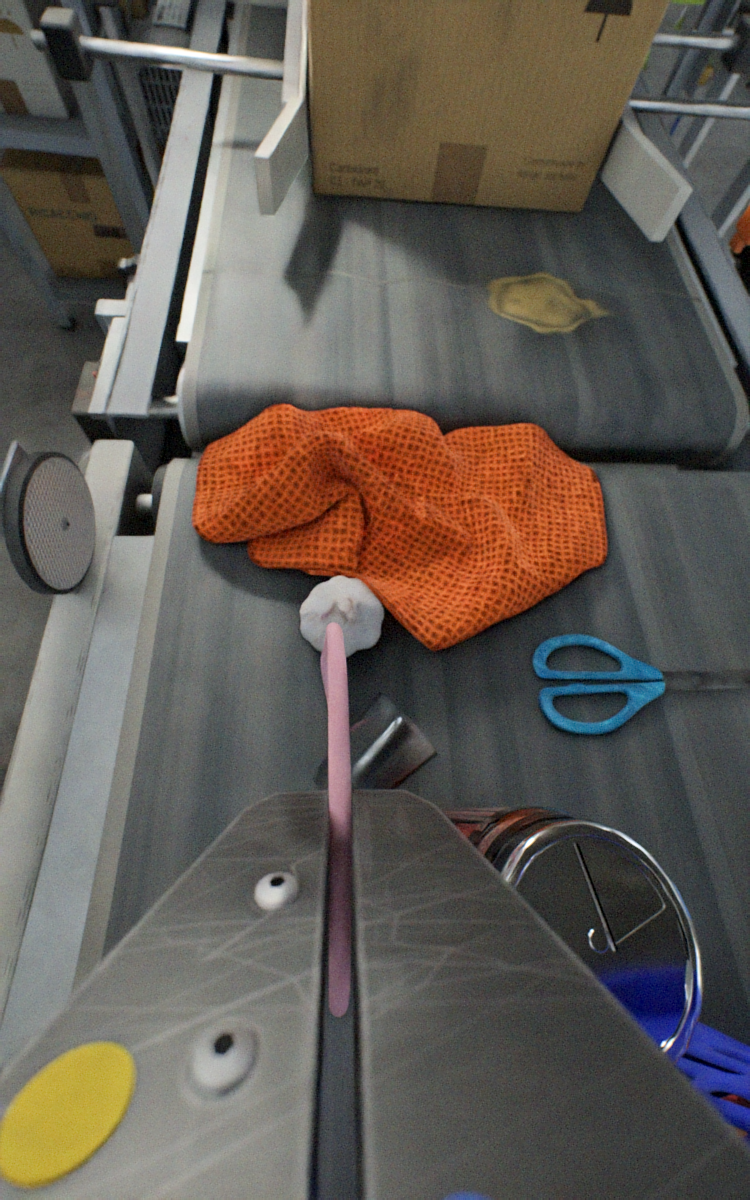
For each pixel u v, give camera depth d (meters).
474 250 0.516
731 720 0.328
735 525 0.396
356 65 0.443
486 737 0.310
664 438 0.456
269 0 0.582
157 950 0.061
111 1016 0.054
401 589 0.335
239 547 0.350
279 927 0.065
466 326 0.466
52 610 0.324
